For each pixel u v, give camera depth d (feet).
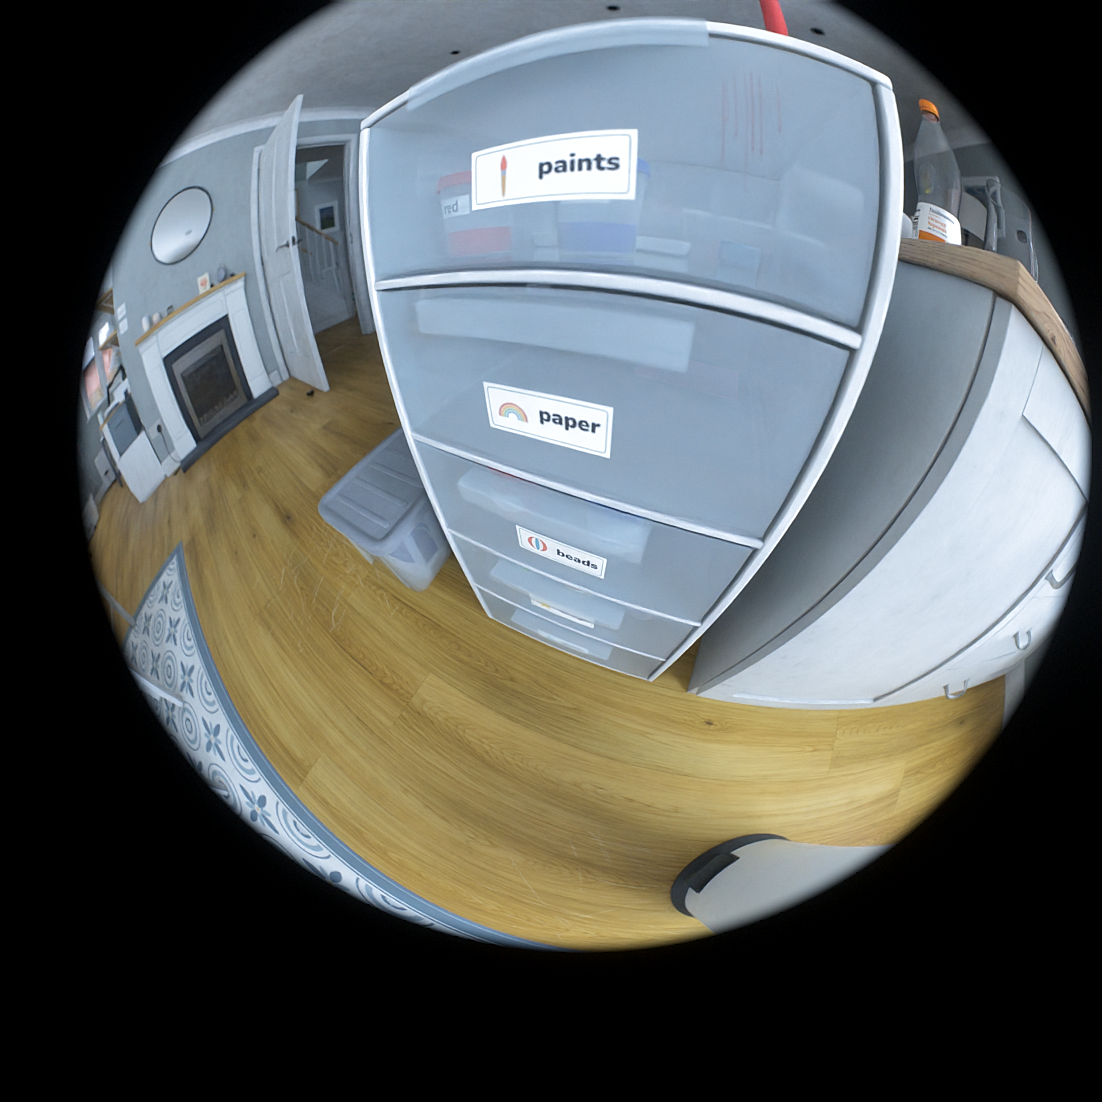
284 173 2.287
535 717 1.560
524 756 1.316
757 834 0.601
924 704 0.843
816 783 0.806
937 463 0.378
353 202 5.742
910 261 0.430
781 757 1.111
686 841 0.710
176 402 2.558
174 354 2.289
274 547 2.273
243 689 0.920
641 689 1.737
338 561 2.349
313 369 4.919
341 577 2.220
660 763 1.269
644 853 0.670
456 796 0.979
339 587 2.134
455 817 0.832
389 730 1.272
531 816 0.937
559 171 0.426
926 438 0.427
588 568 1.083
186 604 1.123
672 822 0.868
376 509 1.949
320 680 1.395
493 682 1.743
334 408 4.640
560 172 0.427
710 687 1.340
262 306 4.580
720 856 0.479
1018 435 0.186
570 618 1.449
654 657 1.412
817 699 1.150
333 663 1.558
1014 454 0.206
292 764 0.641
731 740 1.330
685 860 0.561
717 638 1.645
